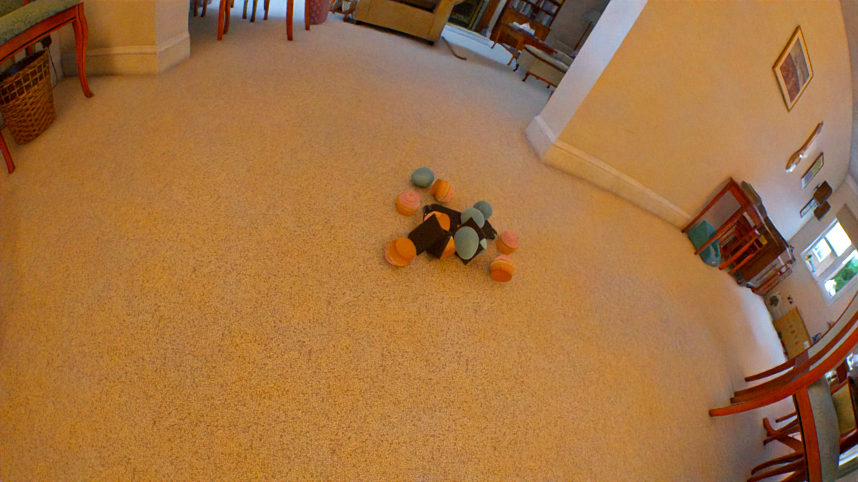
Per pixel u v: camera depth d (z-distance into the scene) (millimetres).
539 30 4262
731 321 1301
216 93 825
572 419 545
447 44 2557
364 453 387
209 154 644
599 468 474
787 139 1057
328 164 787
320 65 1234
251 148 717
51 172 348
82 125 479
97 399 223
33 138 326
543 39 4395
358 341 513
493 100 1738
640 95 1048
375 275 618
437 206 804
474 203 913
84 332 266
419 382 503
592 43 1035
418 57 1855
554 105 1298
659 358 781
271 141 764
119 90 641
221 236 526
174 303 401
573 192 1279
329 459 361
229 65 986
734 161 1296
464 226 733
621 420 577
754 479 457
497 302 692
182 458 257
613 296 890
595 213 1238
